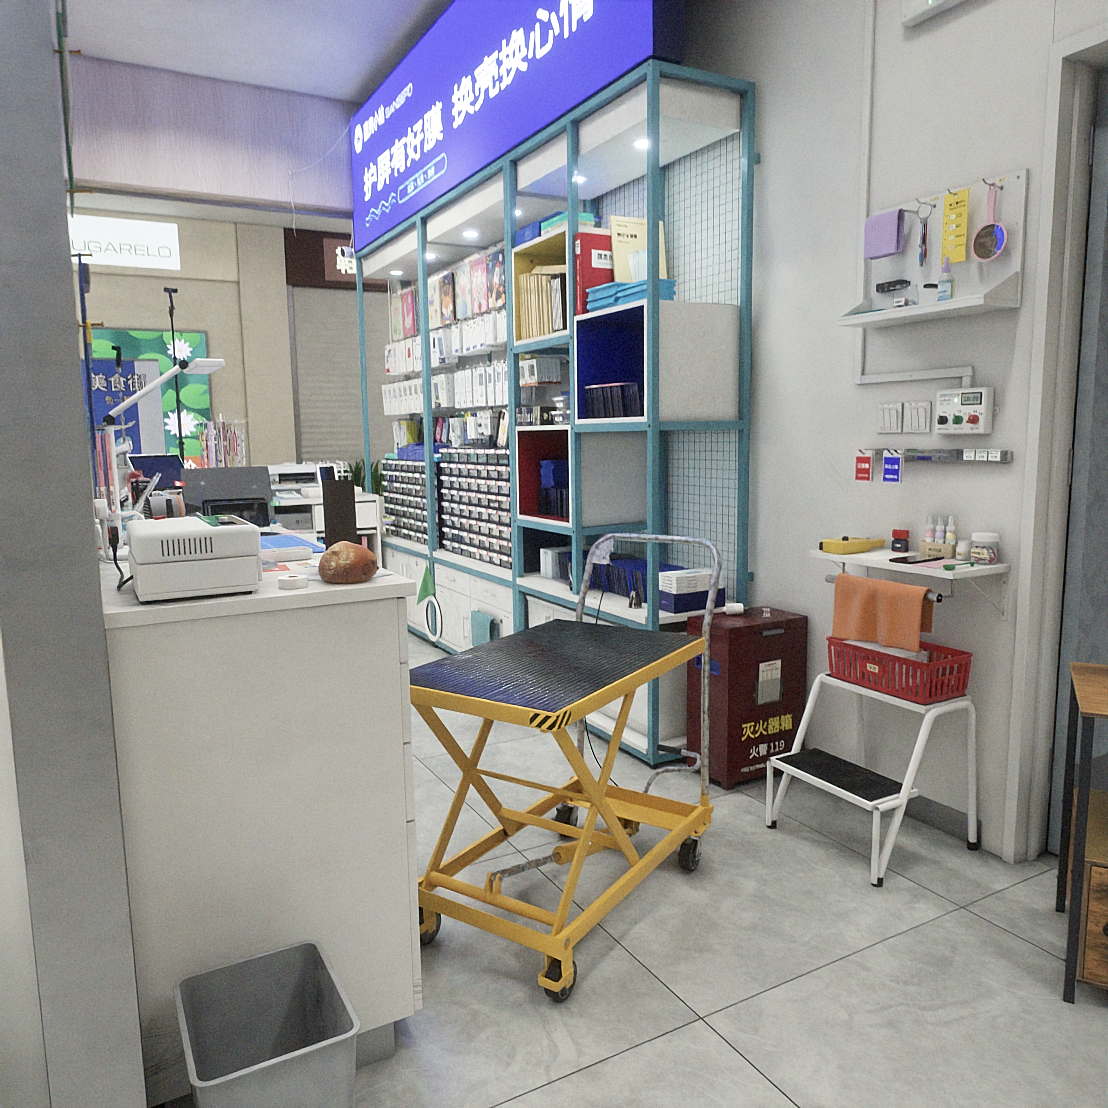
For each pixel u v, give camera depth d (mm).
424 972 1870
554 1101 1503
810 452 2812
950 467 2367
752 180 2892
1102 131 2076
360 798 1530
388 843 1565
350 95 5191
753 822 2560
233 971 1400
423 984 1830
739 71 2957
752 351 3011
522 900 2153
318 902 1514
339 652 1481
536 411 3508
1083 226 2123
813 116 2689
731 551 3192
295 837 1480
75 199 8390
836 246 2651
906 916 2053
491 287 4182
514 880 2250
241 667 1405
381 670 1522
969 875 2236
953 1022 1685
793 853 2368
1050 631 2227
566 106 3104
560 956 1732
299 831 1483
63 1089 1010
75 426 940
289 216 9170
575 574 3321
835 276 2664
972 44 2214
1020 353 2168
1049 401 2136
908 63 2381
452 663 1983
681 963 1887
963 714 2393
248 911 1455
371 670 1513
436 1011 1743
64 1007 1000
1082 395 2166
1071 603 2232
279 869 1473
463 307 4492
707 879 2238
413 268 5169
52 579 946
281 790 1460
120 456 4653
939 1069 1562
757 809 2647
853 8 2526
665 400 2860
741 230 2925
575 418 3231
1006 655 2267
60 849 980
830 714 2827
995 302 2106
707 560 3319
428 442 4580
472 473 4314
